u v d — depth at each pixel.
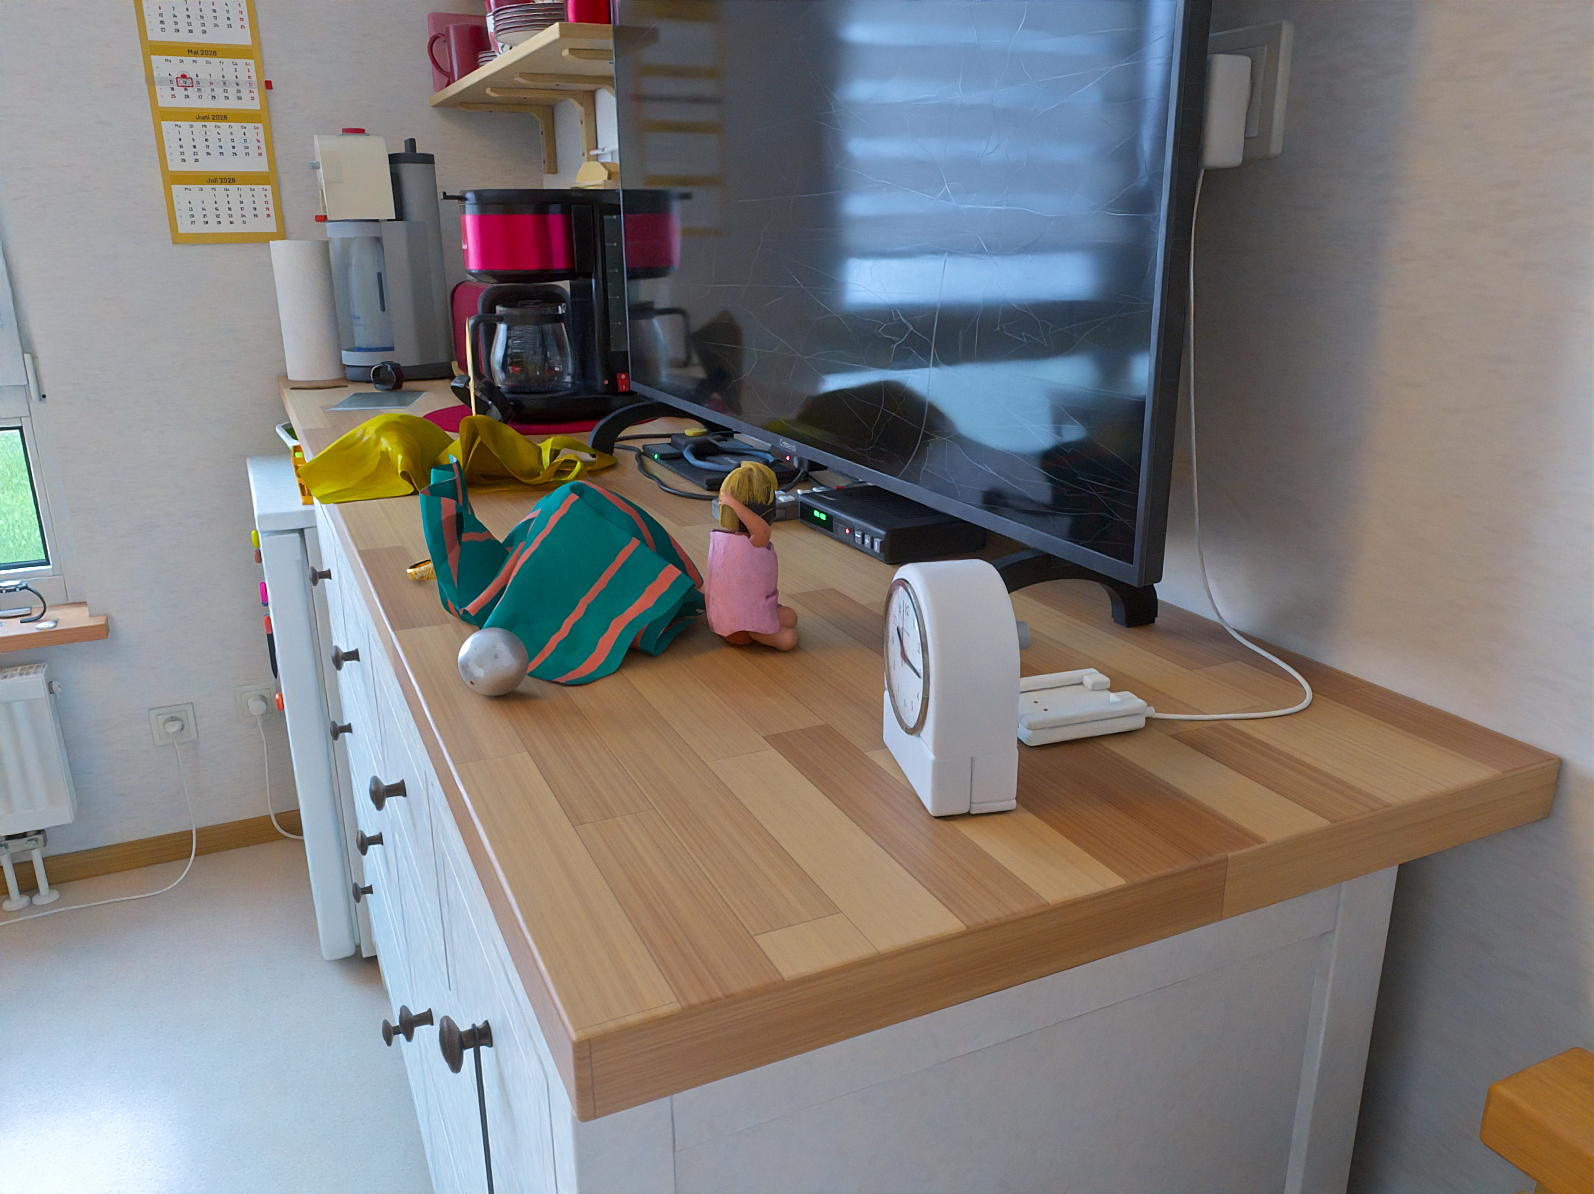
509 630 0.798
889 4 0.902
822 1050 0.558
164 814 2.500
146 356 2.262
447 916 0.859
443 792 0.703
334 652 1.344
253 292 2.309
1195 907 0.561
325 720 1.997
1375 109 0.711
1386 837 0.609
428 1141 1.427
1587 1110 0.563
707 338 1.337
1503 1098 0.576
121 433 2.279
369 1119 1.789
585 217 1.693
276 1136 1.758
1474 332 0.674
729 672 0.790
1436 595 0.718
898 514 1.068
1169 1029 0.676
